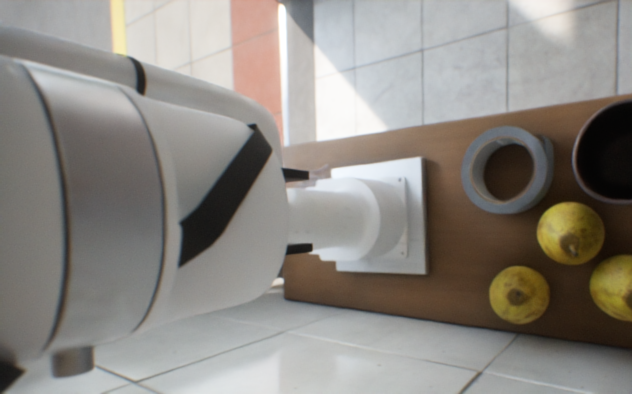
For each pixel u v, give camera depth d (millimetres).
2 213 72
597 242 430
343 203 514
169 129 116
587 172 429
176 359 466
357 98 1642
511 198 532
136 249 93
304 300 754
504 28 1308
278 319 642
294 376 412
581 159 404
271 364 447
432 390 374
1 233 72
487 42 1339
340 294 704
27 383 404
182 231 102
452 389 376
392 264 623
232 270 132
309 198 466
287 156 755
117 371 432
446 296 593
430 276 605
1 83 79
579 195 488
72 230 82
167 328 598
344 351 486
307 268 744
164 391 381
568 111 489
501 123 534
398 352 480
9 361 88
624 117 394
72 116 86
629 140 423
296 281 762
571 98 1211
